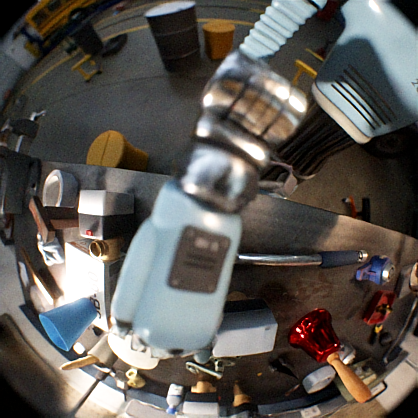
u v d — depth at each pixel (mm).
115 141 795
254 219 253
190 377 238
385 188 1102
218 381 235
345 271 241
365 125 204
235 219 102
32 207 154
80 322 133
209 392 200
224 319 159
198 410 135
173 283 77
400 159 1100
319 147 385
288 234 250
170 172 1178
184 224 84
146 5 1455
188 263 83
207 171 76
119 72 1269
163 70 1239
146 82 1237
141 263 80
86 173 267
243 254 230
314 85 240
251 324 144
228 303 197
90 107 1255
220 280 92
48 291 224
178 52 954
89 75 1263
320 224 248
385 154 947
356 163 1131
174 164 89
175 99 1210
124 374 235
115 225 190
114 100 1241
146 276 80
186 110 1200
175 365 242
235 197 85
